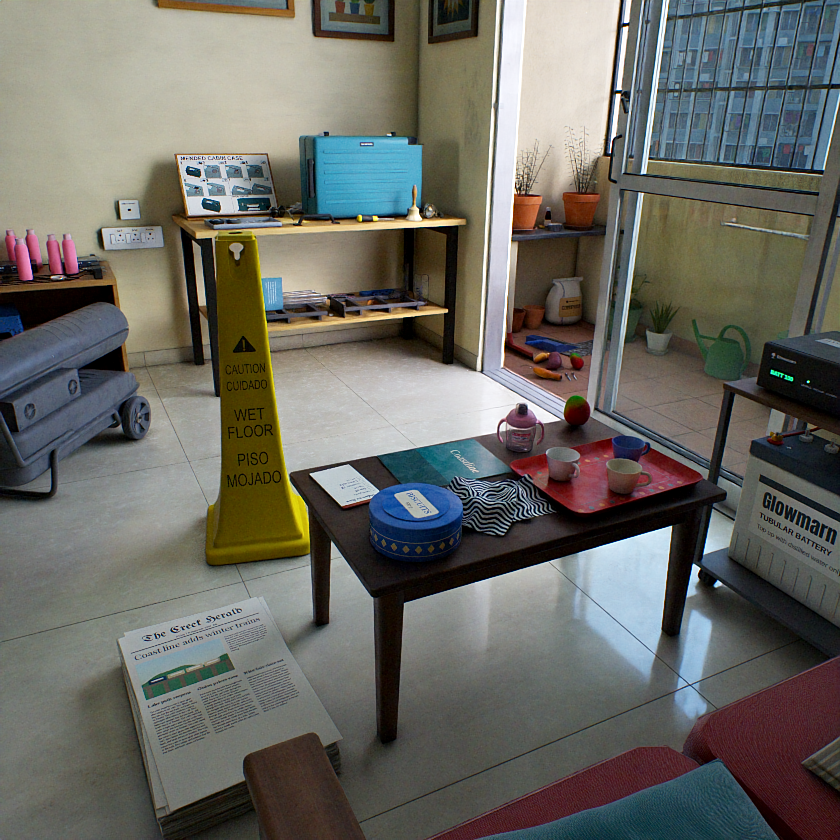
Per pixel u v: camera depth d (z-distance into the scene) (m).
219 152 3.537
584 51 4.220
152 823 1.341
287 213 3.645
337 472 1.735
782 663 1.770
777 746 1.015
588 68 4.271
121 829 1.329
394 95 3.818
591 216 4.324
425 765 1.472
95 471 2.641
